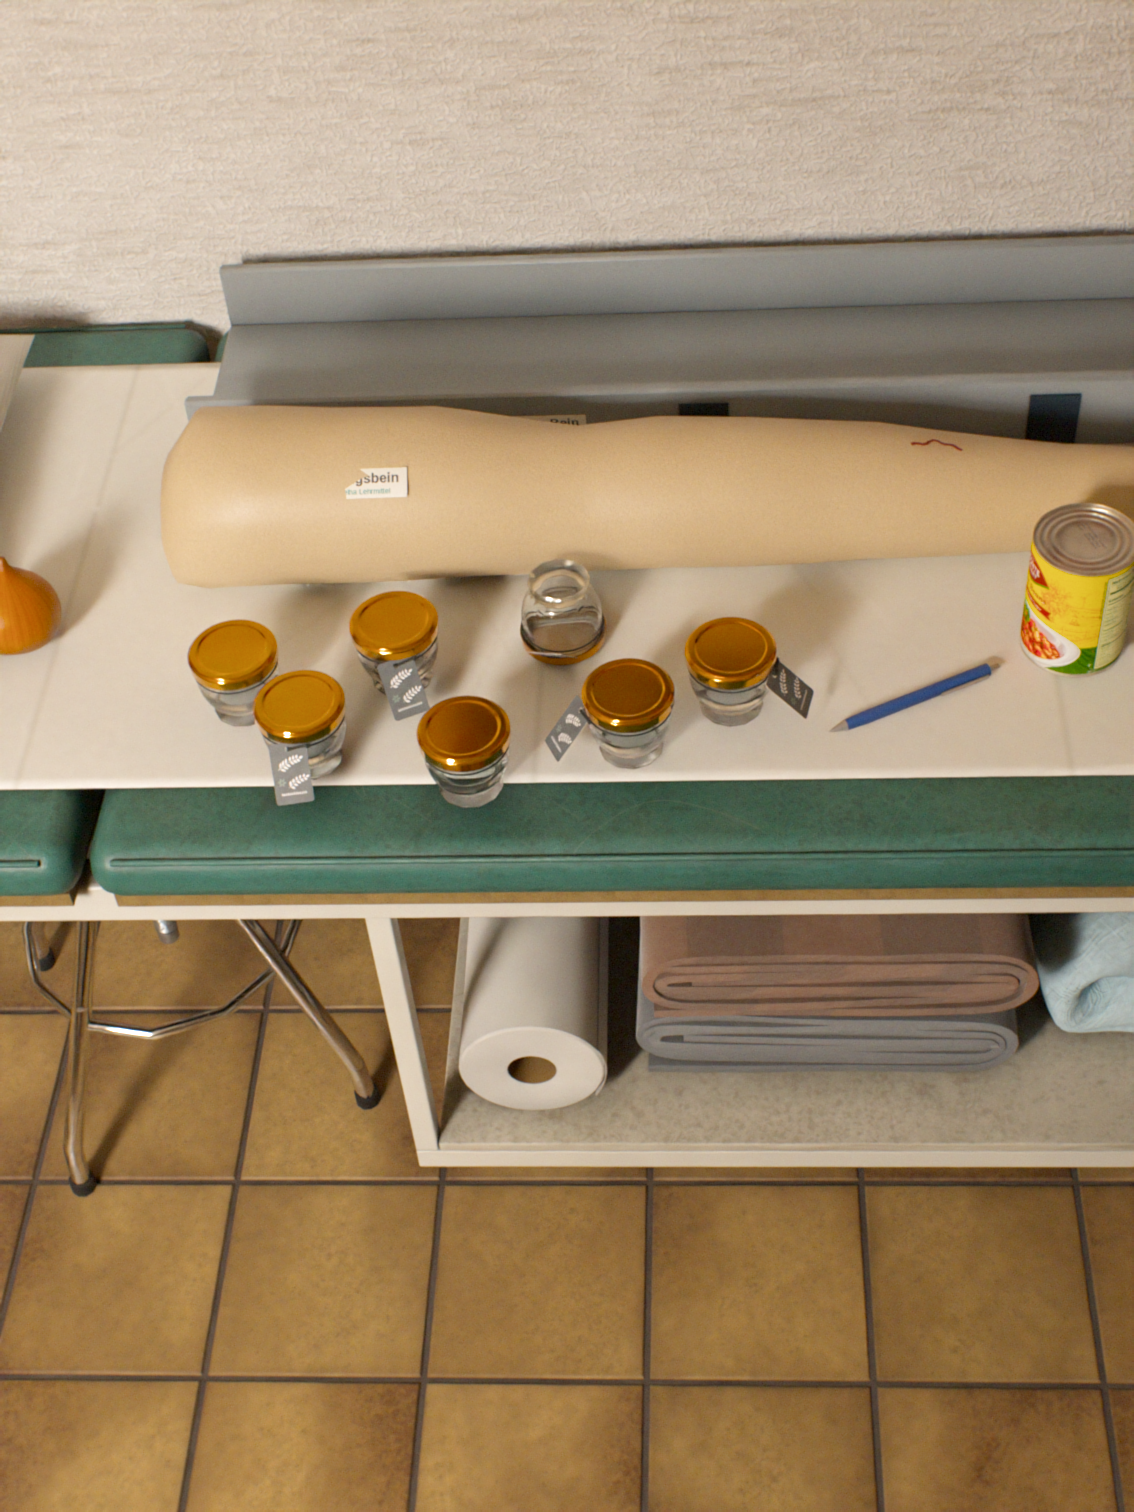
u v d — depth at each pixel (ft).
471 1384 6.202
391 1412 6.160
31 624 5.170
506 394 5.530
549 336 5.989
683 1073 5.970
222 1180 6.739
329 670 5.190
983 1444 5.977
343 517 5.099
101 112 5.793
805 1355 6.195
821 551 5.176
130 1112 6.930
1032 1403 6.050
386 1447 6.088
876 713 4.931
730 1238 6.472
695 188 5.893
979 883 4.752
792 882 4.770
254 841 4.837
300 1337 6.341
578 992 5.764
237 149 5.861
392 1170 6.716
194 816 4.897
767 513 5.096
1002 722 4.924
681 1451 6.022
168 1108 6.931
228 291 6.049
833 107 5.691
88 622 5.366
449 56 5.626
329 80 5.693
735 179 5.867
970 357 5.796
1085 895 4.824
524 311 6.058
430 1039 7.051
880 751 4.887
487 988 5.774
